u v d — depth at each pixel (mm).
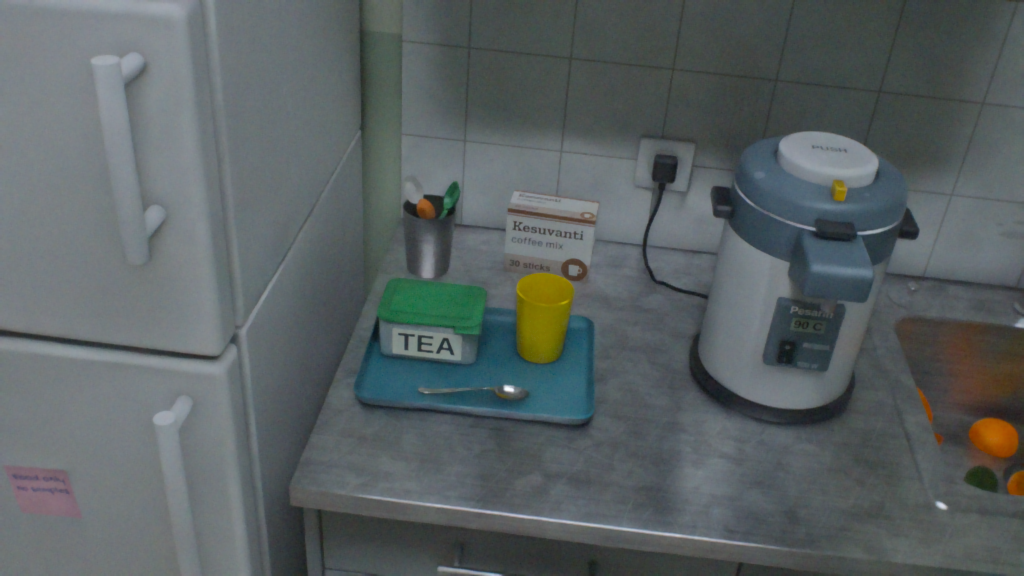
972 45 1355
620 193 1535
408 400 1193
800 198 1088
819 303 1141
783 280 1137
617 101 1454
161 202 887
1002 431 1469
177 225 898
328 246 1364
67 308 965
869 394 1297
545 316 1245
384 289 1424
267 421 1164
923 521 1106
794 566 1071
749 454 1181
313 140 1224
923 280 1555
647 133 1476
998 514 1121
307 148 1201
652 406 1245
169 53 807
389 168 1558
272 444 1196
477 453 1149
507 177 1540
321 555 1202
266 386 1144
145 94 830
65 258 932
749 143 1468
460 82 1462
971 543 1083
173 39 801
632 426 1209
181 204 886
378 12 1422
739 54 1396
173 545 1142
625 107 1457
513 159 1522
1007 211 1484
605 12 1383
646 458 1163
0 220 916
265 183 1054
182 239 906
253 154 1004
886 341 1400
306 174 1210
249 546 1147
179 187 876
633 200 1540
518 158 1520
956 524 1106
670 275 1513
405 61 1453
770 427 1226
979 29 1342
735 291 1193
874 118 1427
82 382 1017
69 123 852
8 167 883
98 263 931
